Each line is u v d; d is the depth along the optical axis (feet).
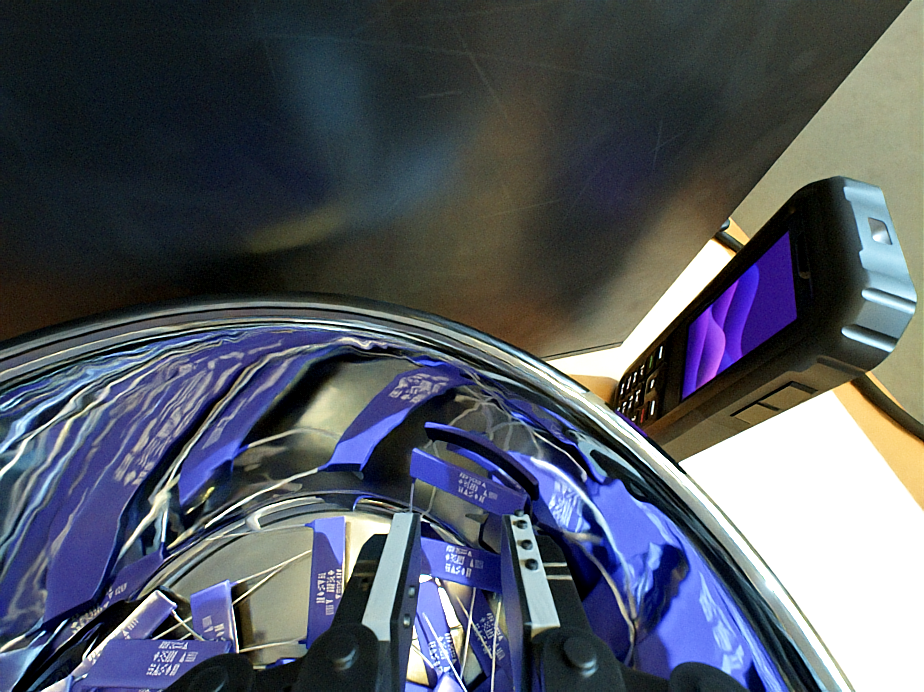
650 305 0.625
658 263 0.526
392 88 0.260
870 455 0.663
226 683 0.188
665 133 0.349
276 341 0.357
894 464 0.658
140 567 0.463
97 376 0.328
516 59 0.265
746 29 0.288
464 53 0.254
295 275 0.377
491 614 0.476
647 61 0.289
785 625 0.240
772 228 0.379
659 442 0.445
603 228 0.436
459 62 0.257
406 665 0.267
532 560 0.276
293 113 0.258
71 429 0.347
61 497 0.376
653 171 0.383
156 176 0.269
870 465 0.653
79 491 0.385
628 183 0.388
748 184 0.437
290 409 0.439
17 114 0.222
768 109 0.356
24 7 0.188
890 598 0.547
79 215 0.277
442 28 0.239
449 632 0.465
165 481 0.441
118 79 0.220
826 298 0.271
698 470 0.622
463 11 0.235
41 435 0.334
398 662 0.235
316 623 0.448
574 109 0.307
